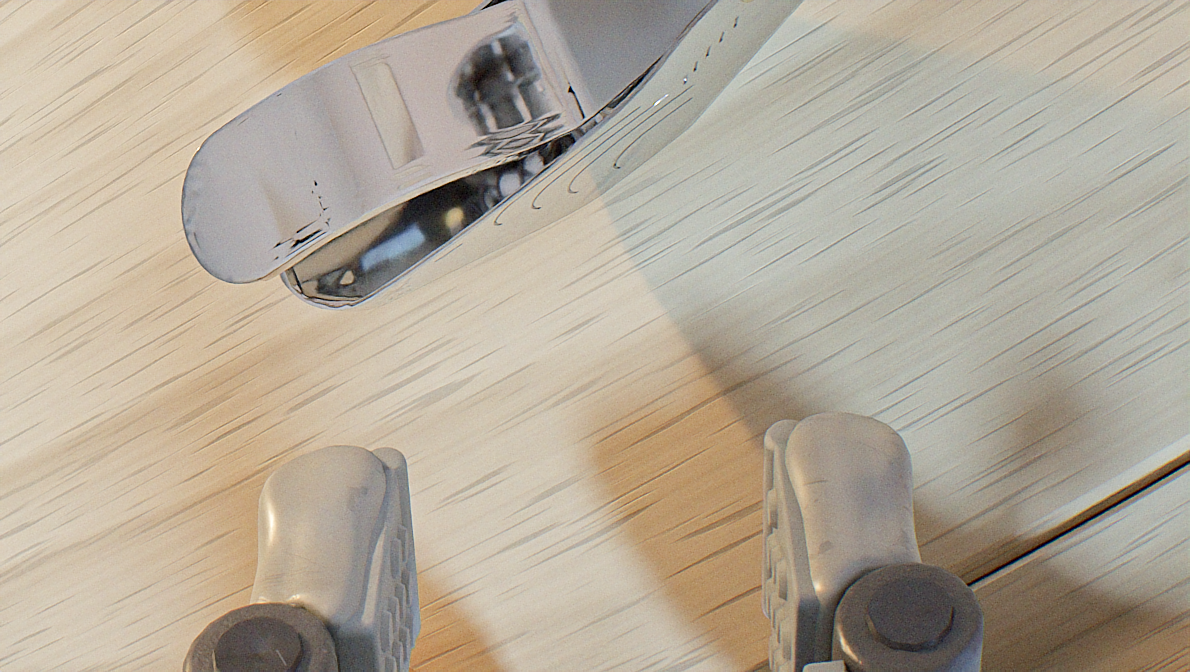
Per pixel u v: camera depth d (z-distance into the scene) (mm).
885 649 154
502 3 259
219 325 307
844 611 159
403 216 274
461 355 285
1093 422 236
